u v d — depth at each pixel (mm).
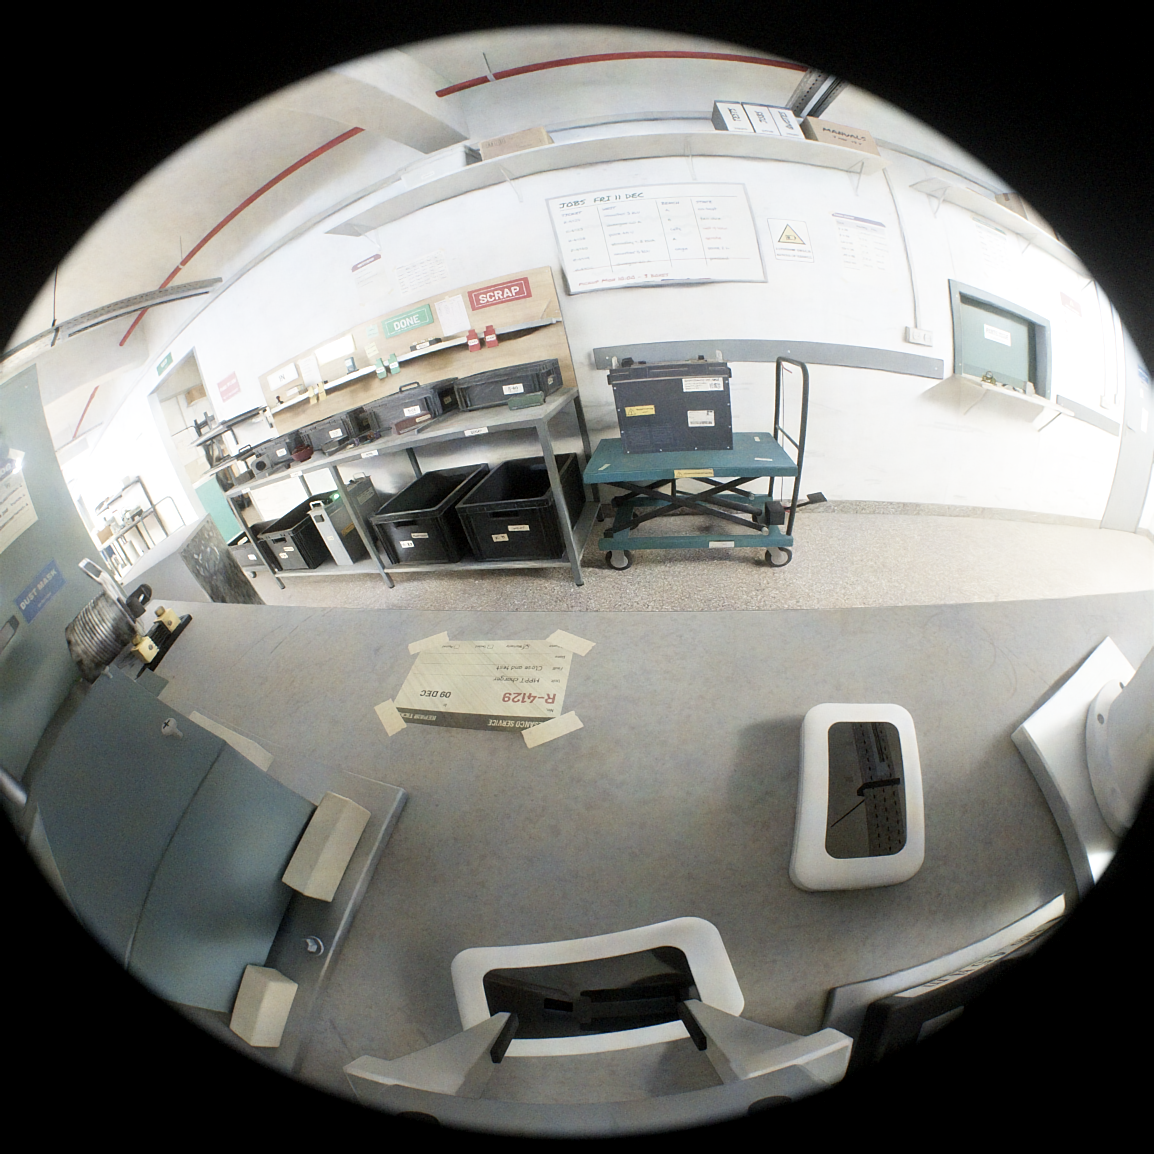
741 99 479
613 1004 73
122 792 81
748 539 1566
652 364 1388
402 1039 57
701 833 141
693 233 1187
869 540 1698
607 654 243
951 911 63
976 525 1611
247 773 117
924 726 148
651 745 186
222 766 106
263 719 232
